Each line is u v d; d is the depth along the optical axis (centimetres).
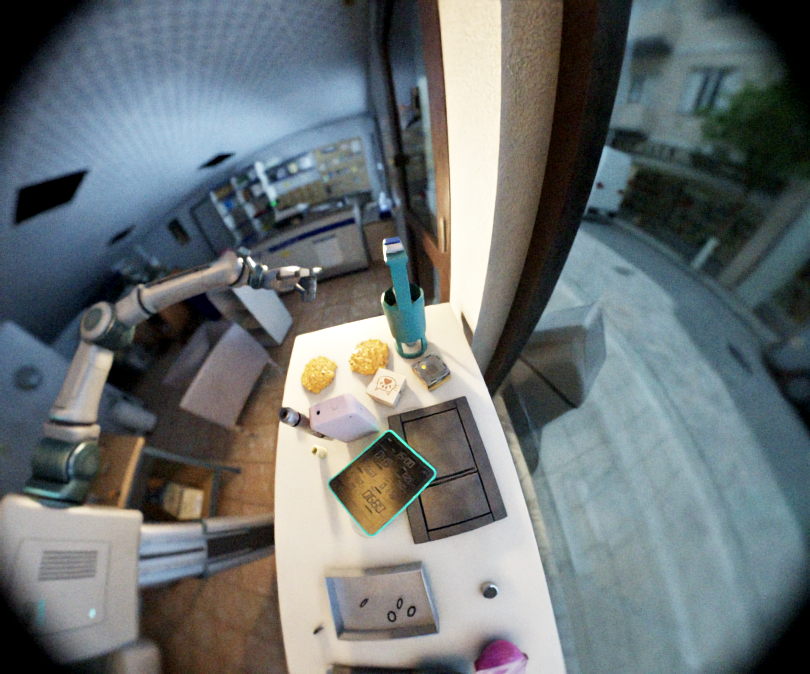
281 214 175.5
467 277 43.7
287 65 44.5
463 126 20.2
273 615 38.5
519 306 38.3
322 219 179.0
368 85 103.1
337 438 30.1
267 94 66.7
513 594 13.4
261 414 134.3
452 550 20.3
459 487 26.1
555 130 12.6
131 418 97.1
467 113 17.5
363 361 44.2
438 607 14.1
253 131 118.3
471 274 40.8
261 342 183.0
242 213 268.1
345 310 201.3
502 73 8.5
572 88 7.1
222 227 272.4
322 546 21.6
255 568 57.6
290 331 194.7
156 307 21.0
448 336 47.7
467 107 16.6
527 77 8.3
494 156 17.9
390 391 37.4
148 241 200.9
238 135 108.8
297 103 100.9
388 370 43.9
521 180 19.8
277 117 113.2
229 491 91.0
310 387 42.8
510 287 37.2
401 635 10.4
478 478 26.5
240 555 31.6
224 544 29.5
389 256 25.8
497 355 55.3
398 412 37.5
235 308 142.1
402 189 102.9
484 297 38.6
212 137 82.4
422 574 16.7
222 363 93.0
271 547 45.3
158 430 123.7
